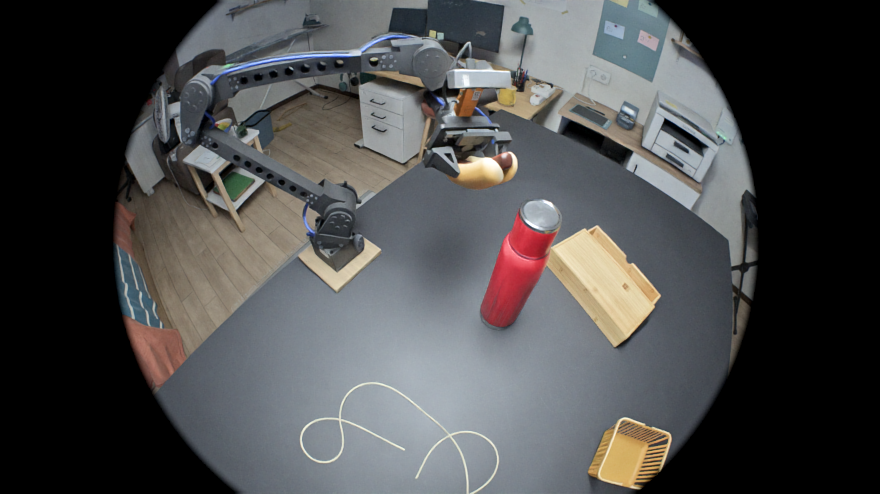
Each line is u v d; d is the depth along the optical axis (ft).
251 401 1.663
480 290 2.391
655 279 2.502
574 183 3.349
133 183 6.772
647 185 3.507
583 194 3.232
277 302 2.204
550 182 3.319
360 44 8.224
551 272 2.526
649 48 3.948
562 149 3.818
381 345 2.060
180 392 1.550
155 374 2.498
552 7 4.653
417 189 3.108
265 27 7.245
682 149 3.734
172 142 5.531
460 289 2.389
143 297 3.205
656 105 3.873
